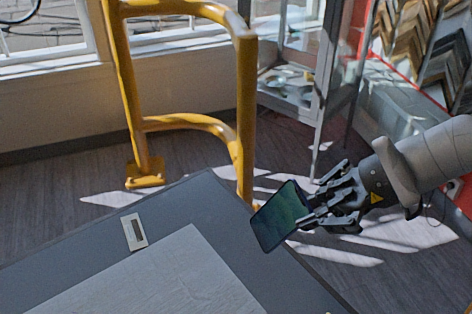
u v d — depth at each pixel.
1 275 0.999
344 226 0.568
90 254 1.042
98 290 0.964
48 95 2.383
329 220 0.589
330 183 0.633
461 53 1.879
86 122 2.566
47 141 2.563
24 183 2.468
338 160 2.596
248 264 1.015
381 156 0.513
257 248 1.051
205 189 1.211
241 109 1.683
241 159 1.859
